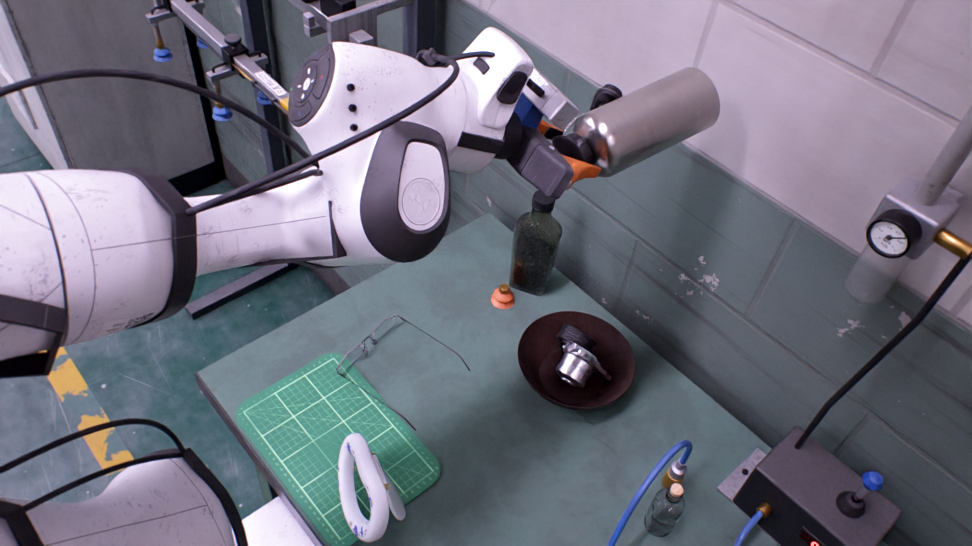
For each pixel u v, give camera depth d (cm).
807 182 91.0
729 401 119.2
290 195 66.7
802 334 102.1
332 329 119.7
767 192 96.0
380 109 59.8
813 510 94.8
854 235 89.5
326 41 165.8
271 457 103.6
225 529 68.4
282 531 104.5
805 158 89.8
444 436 108.5
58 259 43.8
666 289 118.6
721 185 101.1
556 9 109.4
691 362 121.9
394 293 125.9
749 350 110.9
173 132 238.9
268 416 107.9
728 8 88.6
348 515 97.0
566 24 109.3
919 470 97.6
